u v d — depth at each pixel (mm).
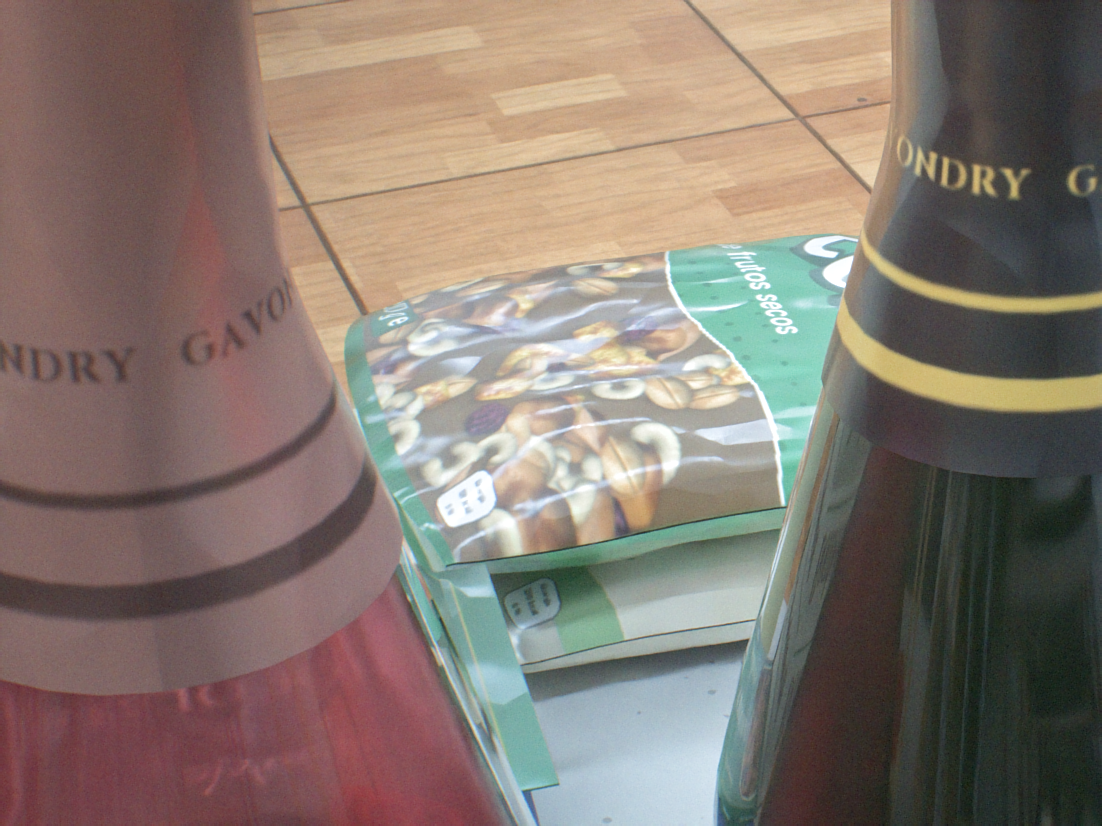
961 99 330
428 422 628
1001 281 336
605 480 612
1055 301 336
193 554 300
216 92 288
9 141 281
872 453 350
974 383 340
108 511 297
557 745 624
